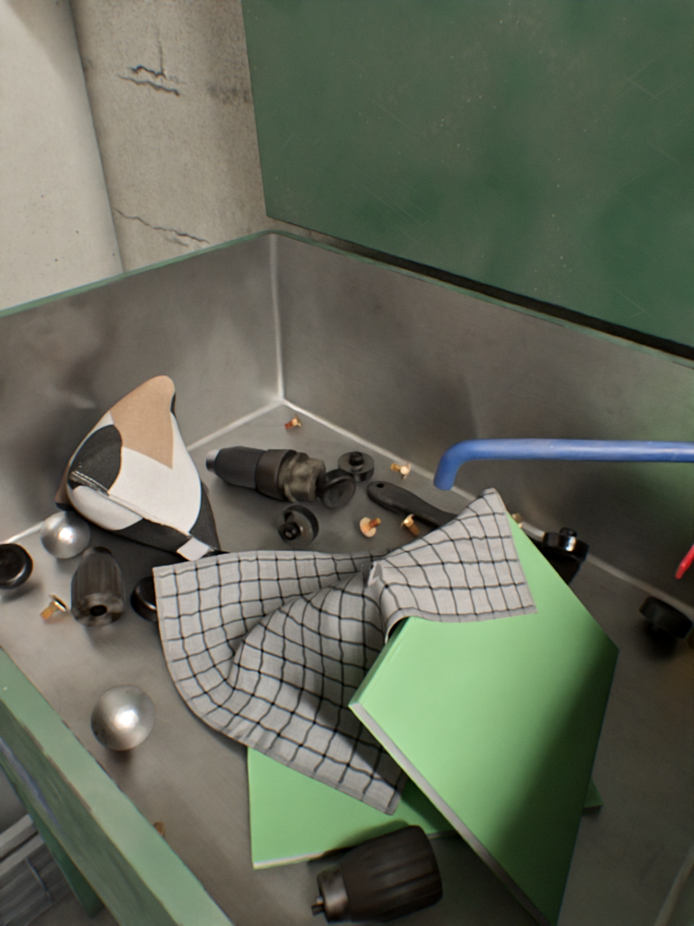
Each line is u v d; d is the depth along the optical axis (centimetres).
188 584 56.1
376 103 56.4
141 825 22.5
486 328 59.6
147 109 88.4
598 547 62.0
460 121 52.0
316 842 41.5
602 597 59.2
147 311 65.1
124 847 21.9
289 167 67.0
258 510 68.2
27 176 94.5
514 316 57.1
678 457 42.7
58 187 98.3
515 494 66.1
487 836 36.4
